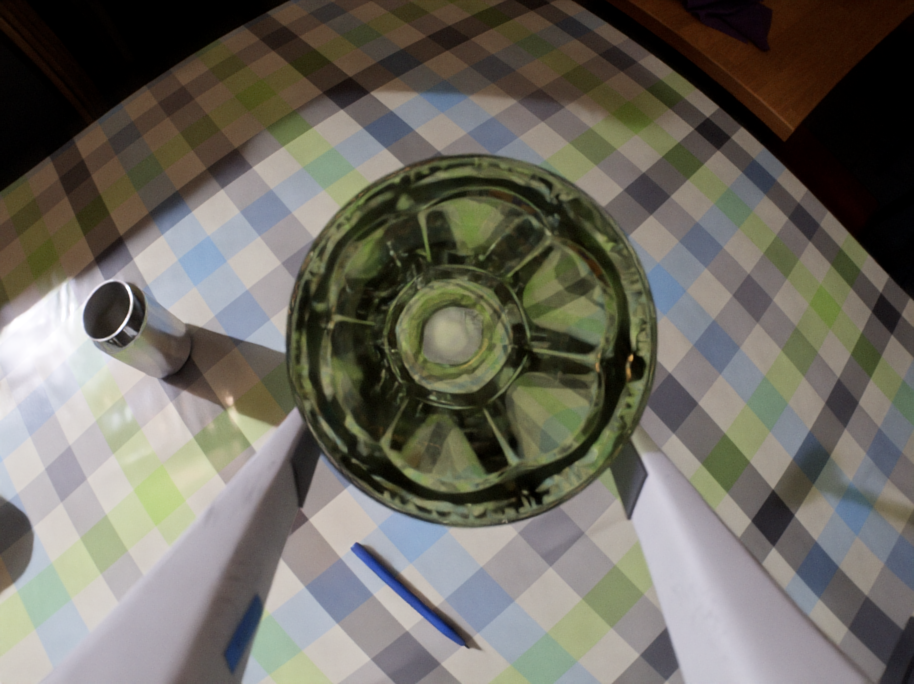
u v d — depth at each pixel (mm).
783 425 445
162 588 61
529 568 395
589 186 531
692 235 517
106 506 390
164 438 418
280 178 519
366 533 401
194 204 505
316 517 403
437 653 366
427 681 357
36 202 504
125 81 1590
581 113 570
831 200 959
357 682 353
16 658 337
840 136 1679
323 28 613
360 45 600
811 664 52
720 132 579
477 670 362
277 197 510
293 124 547
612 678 359
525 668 363
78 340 445
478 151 540
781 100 664
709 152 563
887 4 804
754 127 1635
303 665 356
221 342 452
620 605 384
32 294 460
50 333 445
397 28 615
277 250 488
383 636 370
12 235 486
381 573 380
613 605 384
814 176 977
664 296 488
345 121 550
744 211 534
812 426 445
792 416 448
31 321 449
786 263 513
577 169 538
